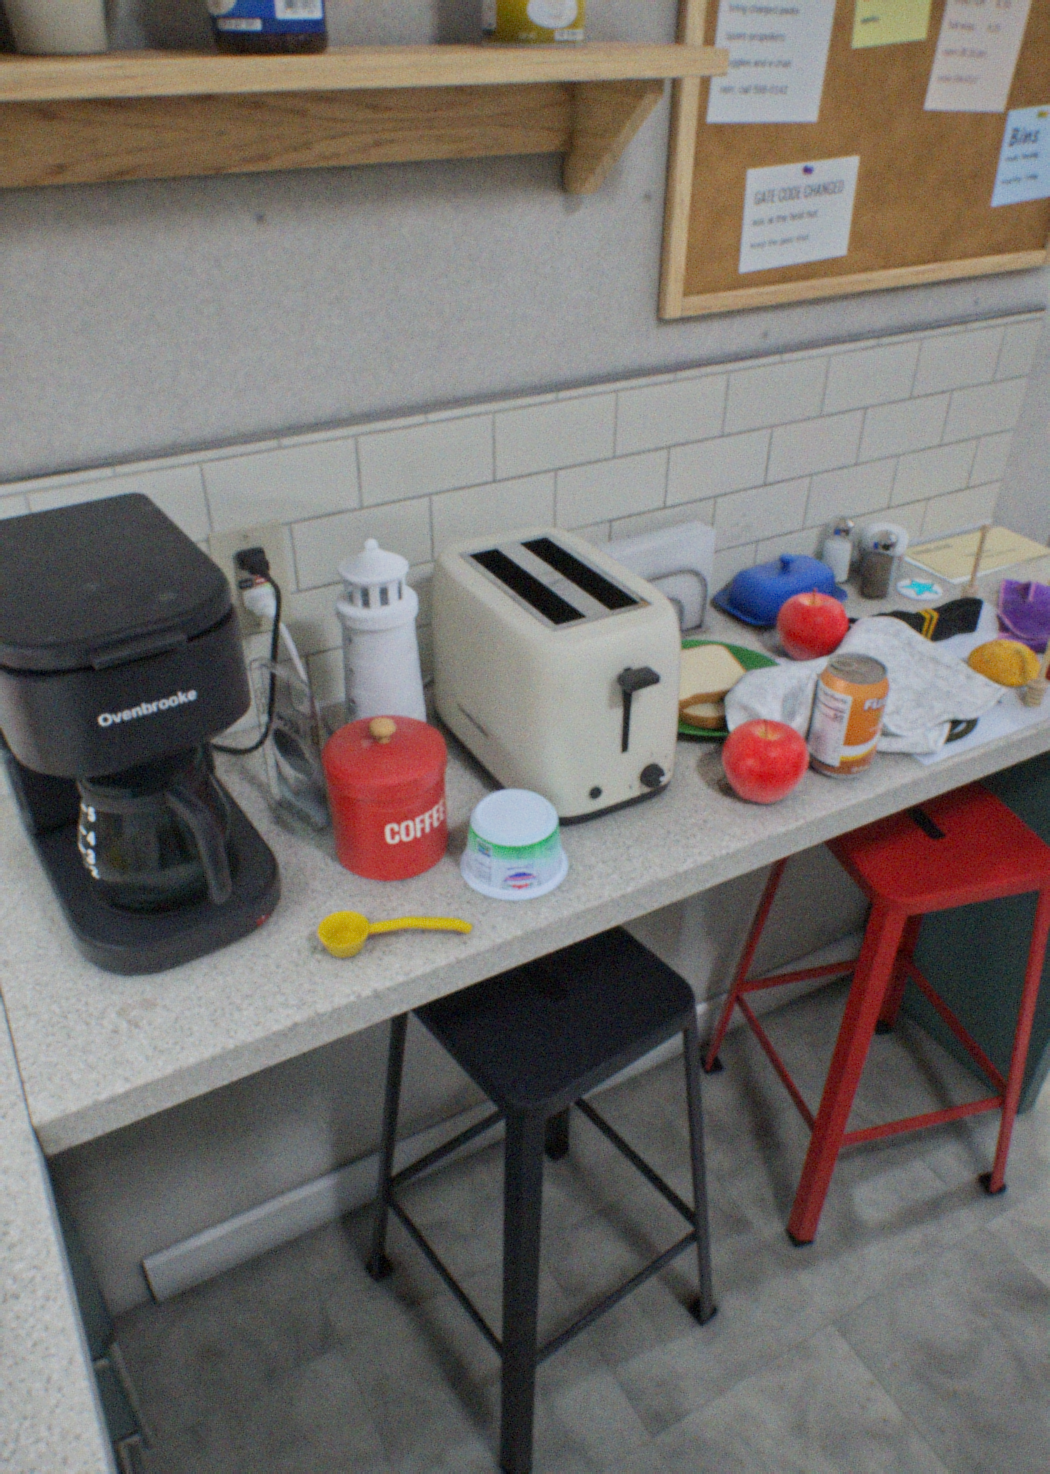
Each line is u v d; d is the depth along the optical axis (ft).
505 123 3.171
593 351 3.762
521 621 3.122
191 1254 5.066
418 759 2.988
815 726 3.494
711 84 3.441
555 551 3.582
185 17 2.711
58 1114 2.480
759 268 3.879
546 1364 4.899
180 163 2.816
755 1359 4.919
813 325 4.179
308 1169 5.242
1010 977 5.753
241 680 2.599
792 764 3.301
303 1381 4.837
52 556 2.636
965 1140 5.861
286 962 2.868
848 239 4.011
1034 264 4.513
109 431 3.113
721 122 3.527
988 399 4.839
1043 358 4.922
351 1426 4.686
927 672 4.005
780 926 6.252
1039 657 4.193
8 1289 2.144
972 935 5.909
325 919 2.904
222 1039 2.656
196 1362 4.903
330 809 3.407
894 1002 6.319
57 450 3.070
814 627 4.012
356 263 3.218
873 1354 4.938
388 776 2.931
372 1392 4.799
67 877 2.967
